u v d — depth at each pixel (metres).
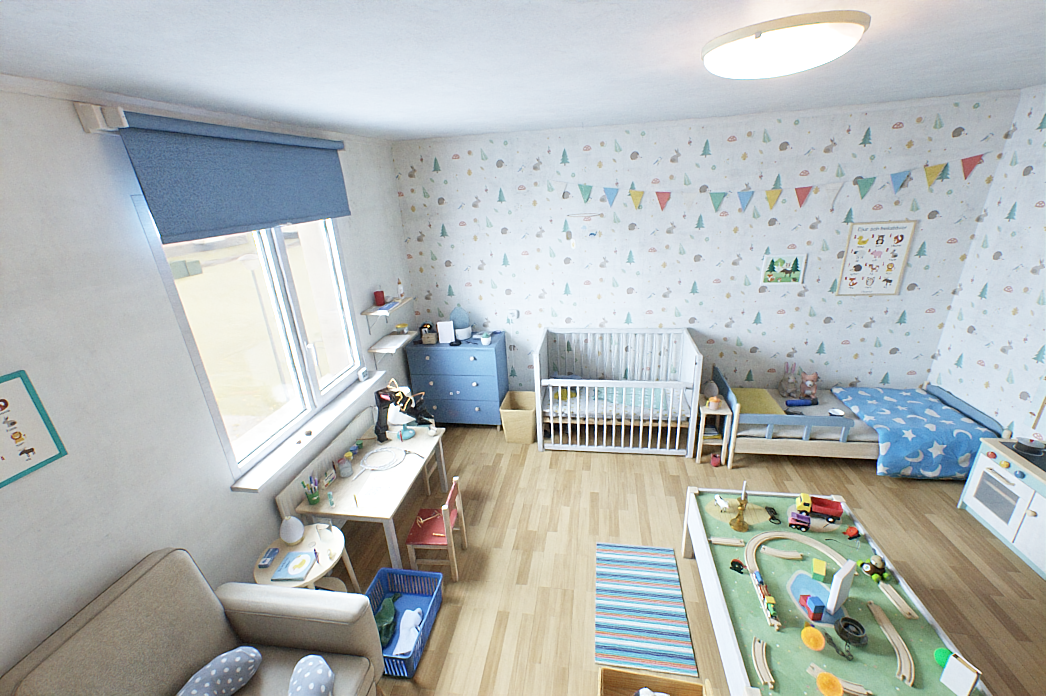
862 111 3.074
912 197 3.218
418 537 2.488
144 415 1.707
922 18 1.242
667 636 2.177
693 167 3.364
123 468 1.639
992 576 2.430
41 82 1.381
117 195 1.613
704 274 3.636
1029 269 2.847
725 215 3.450
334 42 1.120
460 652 2.160
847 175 3.228
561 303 3.919
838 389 3.663
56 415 1.445
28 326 1.376
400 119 2.465
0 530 1.323
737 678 1.610
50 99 1.431
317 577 2.017
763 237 3.464
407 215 3.848
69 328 1.475
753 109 2.899
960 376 3.344
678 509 2.994
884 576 1.894
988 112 2.987
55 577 1.454
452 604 2.407
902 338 3.577
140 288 1.688
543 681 2.018
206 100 1.744
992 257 3.101
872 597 1.831
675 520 2.901
